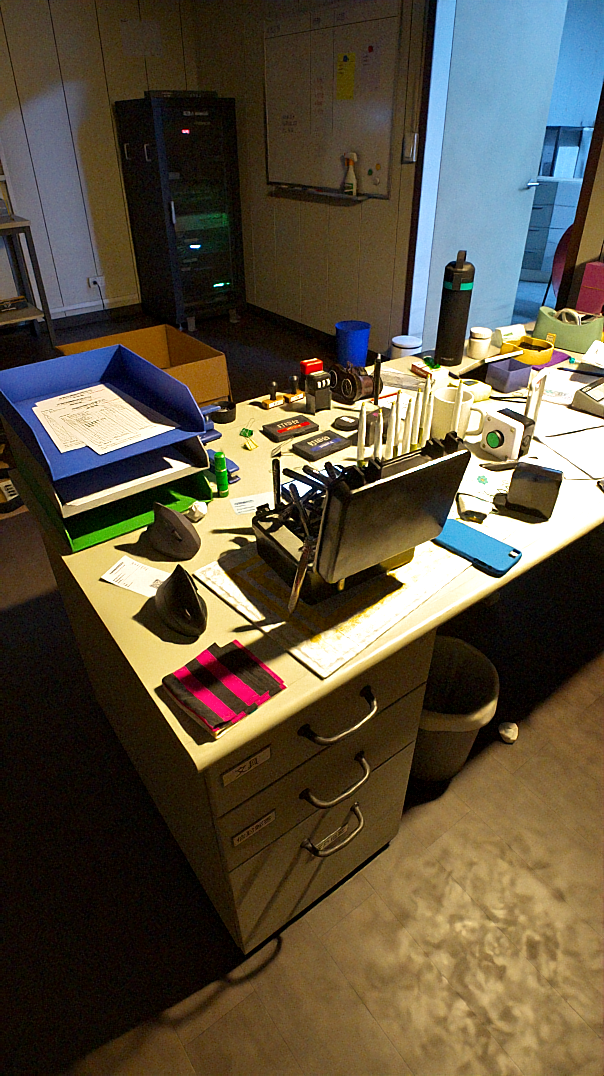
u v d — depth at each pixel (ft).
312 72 10.561
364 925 3.751
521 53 9.661
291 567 2.663
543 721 5.035
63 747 4.842
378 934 3.706
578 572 6.674
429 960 3.580
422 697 3.194
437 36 8.446
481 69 9.303
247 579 2.842
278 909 3.457
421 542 2.650
